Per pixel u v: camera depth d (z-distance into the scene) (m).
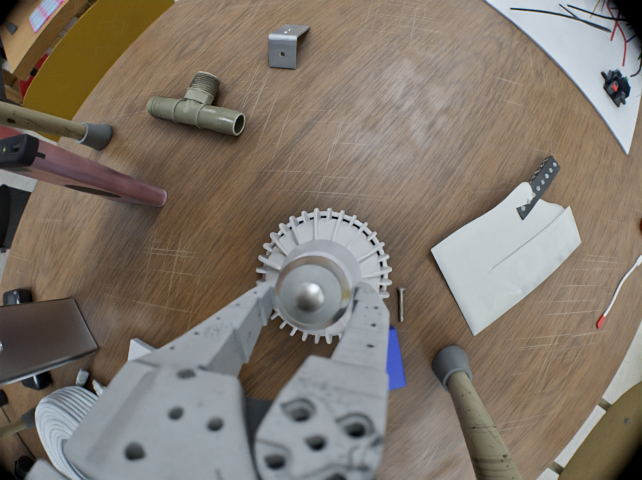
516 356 0.195
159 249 0.224
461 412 0.122
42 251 0.239
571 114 0.200
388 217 0.211
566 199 0.198
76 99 0.351
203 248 0.221
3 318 0.131
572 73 0.197
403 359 0.204
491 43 0.211
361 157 0.215
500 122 0.207
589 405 0.180
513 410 0.192
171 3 0.352
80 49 0.293
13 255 0.246
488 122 0.208
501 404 0.193
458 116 0.210
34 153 0.089
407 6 0.220
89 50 0.309
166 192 0.226
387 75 0.217
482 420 0.104
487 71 0.210
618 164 0.192
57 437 0.172
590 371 0.184
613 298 0.185
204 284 0.219
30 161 0.088
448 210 0.207
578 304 0.191
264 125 0.222
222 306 0.217
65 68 0.293
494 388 0.195
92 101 0.244
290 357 0.211
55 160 0.104
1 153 0.083
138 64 0.240
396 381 0.192
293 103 0.222
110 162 0.234
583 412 0.181
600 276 0.190
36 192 0.245
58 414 0.166
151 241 0.225
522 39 0.208
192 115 0.207
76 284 0.231
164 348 0.072
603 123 0.195
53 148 0.101
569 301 0.193
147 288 0.223
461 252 0.201
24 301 0.221
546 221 0.191
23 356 0.134
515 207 0.191
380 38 0.220
